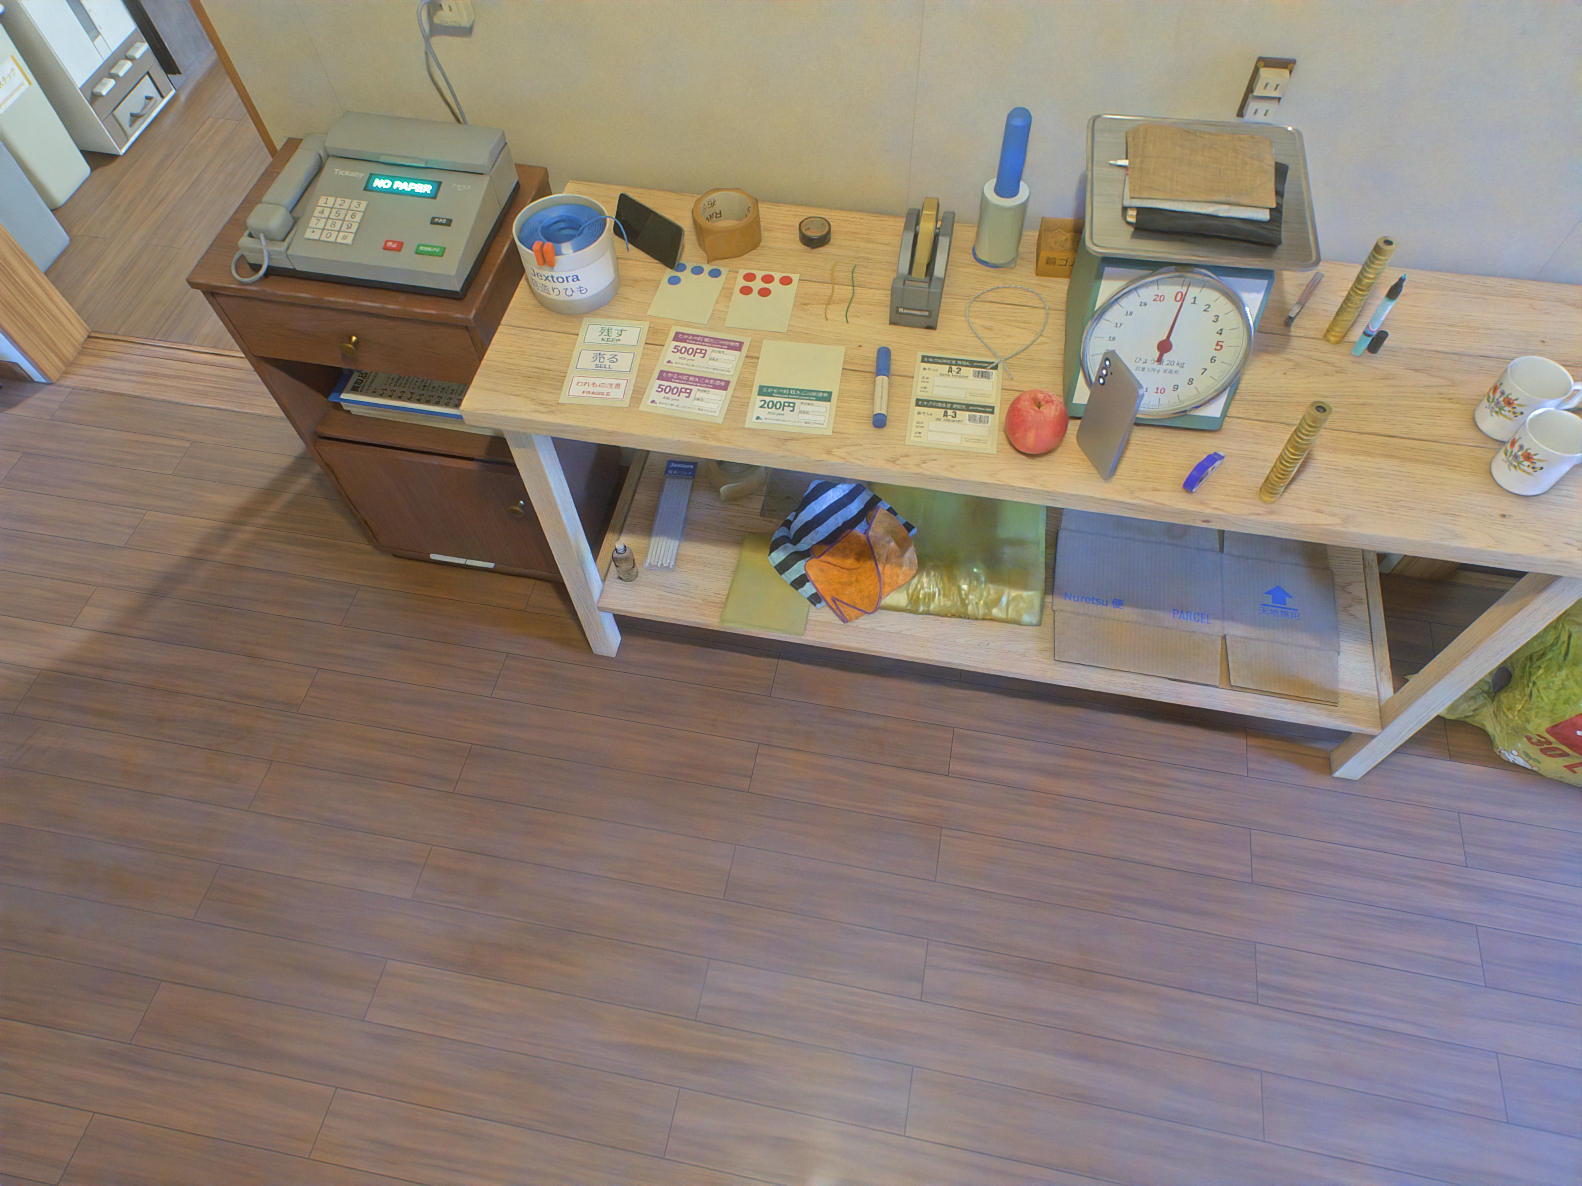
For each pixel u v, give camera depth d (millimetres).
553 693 2022
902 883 1811
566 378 1433
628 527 1979
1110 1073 1645
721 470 1981
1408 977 1714
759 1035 1685
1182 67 1341
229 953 1774
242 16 1546
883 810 1882
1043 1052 1663
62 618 2138
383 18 1502
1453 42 1258
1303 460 1330
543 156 1650
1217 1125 1605
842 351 1450
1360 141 1380
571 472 1976
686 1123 1620
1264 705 1753
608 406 1405
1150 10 1290
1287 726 1953
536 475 1562
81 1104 1657
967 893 1799
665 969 1742
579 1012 1710
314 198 1508
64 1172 1608
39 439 2396
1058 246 1520
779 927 1775
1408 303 1475
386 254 1464
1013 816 1871
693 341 1466
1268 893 1790
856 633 1844
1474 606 2083
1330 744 1933
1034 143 1468
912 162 1530
